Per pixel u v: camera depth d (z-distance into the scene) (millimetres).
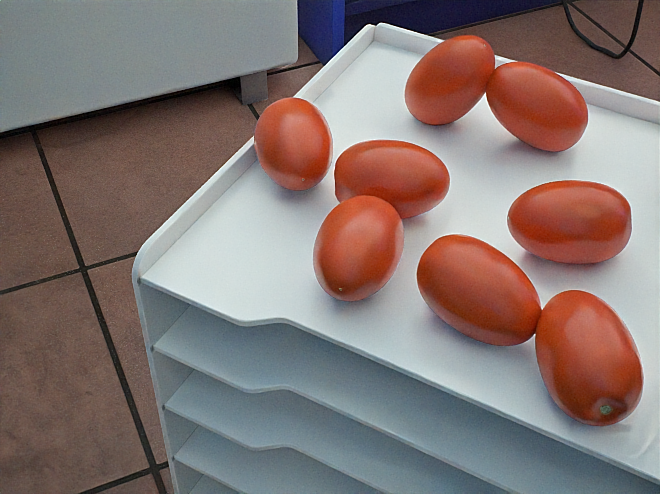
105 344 1020
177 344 590
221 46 1259
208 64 1269
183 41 1229
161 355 604
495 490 586
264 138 584
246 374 573
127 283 1087
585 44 1475
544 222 527
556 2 1568
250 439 612
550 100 600
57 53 1166
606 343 450
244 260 557
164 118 1323
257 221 582
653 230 579
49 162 1249
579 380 447
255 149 602
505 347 510
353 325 520
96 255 1121
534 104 600
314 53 1445
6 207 1182
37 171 1235
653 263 558
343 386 567
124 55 1206
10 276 1094
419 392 564
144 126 1309
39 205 1186
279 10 1260
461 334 516
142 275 547
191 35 1228
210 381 646
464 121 661
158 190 1209
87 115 1327
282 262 556
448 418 550
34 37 1140
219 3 1215
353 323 521
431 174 552
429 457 603
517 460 530
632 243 571
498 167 623
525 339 492
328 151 583
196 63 1260
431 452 534
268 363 579
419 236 574
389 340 512
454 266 490
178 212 565
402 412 553
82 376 988
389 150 557
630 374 447
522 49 1463
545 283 545
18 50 1142
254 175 615
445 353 506
